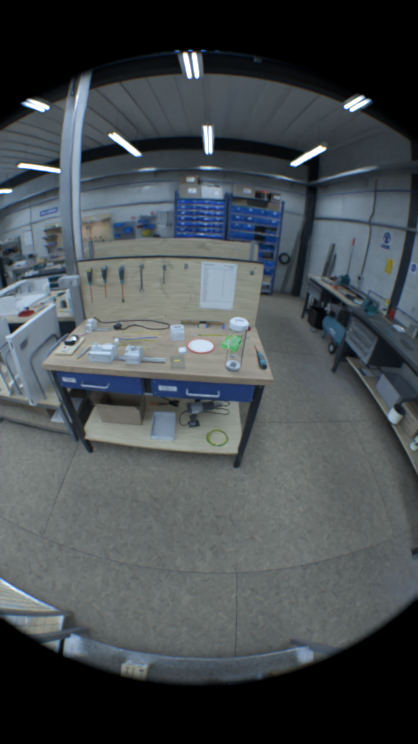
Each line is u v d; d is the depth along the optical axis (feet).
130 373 3.450
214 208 12.658
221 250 4.283
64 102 3.633
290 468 5.025
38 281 6.553
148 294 4.629
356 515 3.751
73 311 4.812
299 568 2.999
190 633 2.012
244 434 4.299
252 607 2.435
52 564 2.709
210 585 2.859
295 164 9.869
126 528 3.718
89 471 4.703
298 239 14.263
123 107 5.492
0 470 4.130
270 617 2.210
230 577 2.989
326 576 2.728
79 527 3.543
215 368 3.550
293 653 1.181
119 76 2.484
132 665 0.991
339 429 5.999
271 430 6.041
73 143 2.572
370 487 4.289
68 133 2.342
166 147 10.800
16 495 3.734
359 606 1.907
